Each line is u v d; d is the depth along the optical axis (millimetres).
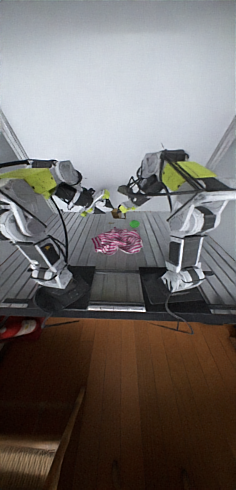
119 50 373
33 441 386
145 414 586
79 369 712
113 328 871
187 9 321
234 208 522
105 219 873
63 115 500
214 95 443
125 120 507
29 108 485
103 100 461
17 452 369
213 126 515
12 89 445
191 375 682
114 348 783
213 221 202
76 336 839
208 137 547
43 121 517
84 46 369
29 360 748
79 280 423
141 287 427
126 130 535
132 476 476
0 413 599
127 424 566
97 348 785
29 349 790
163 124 514
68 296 377
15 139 557
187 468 485
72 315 363
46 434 551
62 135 556
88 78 419
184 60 385
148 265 507
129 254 563
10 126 531
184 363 721
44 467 350
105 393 640
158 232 703
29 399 630
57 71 409
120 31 348
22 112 495
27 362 741
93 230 739
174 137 551
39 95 455
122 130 535
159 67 397
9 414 596
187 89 433
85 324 895
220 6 316
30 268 488
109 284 440
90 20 336
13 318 804
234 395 624
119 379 677
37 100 466
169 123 511
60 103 471
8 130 523
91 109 483
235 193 171
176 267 277
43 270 293
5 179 153
